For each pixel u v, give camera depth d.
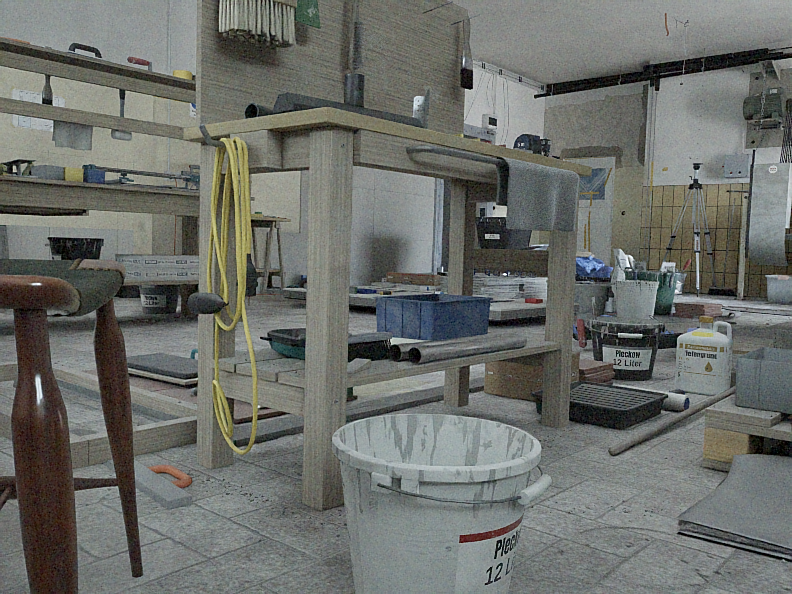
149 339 3.707
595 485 1.598
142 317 4.735
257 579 1.104
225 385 1.598
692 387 2.696
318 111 1.320
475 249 8.108
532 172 1.715
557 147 11.841
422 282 6.656
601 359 2.973
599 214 11.483
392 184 9.229
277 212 7.859
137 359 2.671
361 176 8.791
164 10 6.693
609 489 1.574
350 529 1.026
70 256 4.141
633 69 10.753
